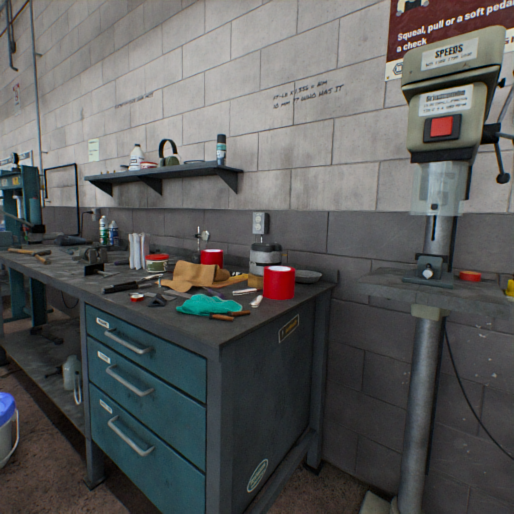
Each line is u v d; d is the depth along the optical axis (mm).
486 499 979
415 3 986
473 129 605
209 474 723
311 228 1292
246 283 1174
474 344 965
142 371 882
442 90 631
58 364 1725
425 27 975
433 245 872
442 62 606
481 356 956
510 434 927
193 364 730
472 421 986
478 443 980
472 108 603
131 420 948
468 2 902
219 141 1418
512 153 870
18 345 1947
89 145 2487
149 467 902
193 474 767
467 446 1000
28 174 2413
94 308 1049
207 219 1690
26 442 1406
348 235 1193
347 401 1254
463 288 667
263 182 1427
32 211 2367
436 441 1057
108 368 949
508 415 926
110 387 1021
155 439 868
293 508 1124
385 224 1104
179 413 783
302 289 1104
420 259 734
